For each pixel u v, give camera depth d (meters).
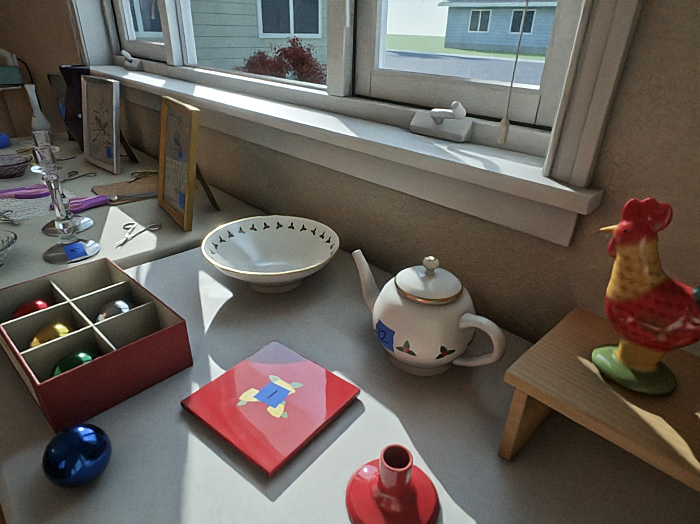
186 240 0.930
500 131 0.527
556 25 0.632
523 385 0.428
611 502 0.438
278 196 1.061
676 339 0.377
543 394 0.415
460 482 0.452
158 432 0.496
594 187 0.550
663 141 0.489
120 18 1.651
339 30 0.880
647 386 0.405
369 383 0.573
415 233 0.787
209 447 0.481
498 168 0.613
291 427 0.492
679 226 0.503
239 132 1.073
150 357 0.541
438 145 0.722
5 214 1.012
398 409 0.535
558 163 0.567
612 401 0.405
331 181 0.906
